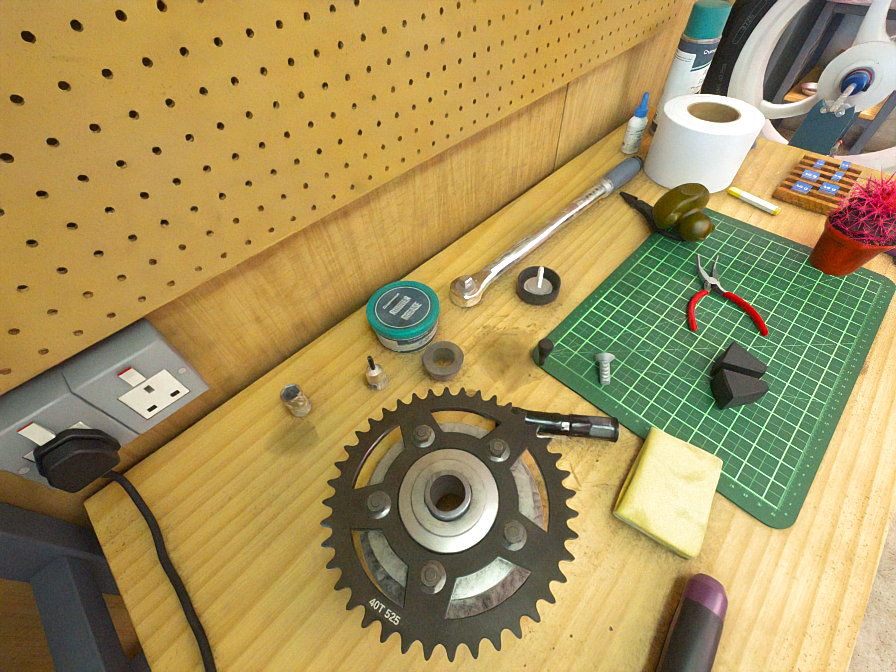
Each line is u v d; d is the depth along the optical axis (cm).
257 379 51.5
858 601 33.3
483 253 62.7
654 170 72.0
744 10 85.4
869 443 41.5
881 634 99.6
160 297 35.5
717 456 41.0
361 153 42.6
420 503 32.1
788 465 40.2
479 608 31.0
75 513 42.9
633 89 85.1
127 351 34.5
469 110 50.8
